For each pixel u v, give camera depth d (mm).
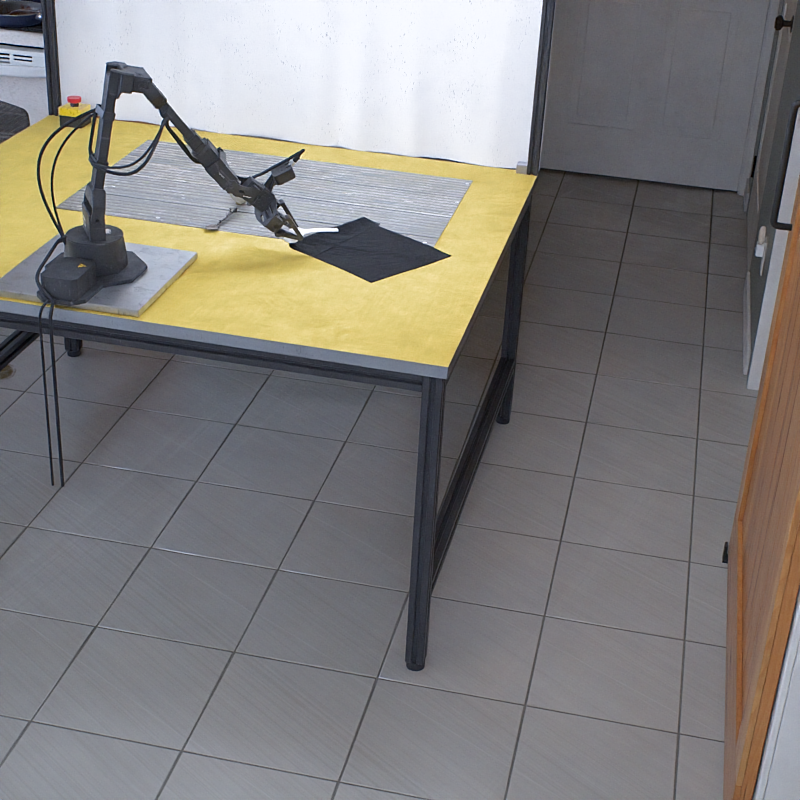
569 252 5418
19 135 3874
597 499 3798
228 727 2910
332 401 4219
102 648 3117
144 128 3993
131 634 3167
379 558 3490
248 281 3055
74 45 3983
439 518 3260
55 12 3938
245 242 3257
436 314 2953
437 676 3094
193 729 2901
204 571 3400
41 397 4141
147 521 3582
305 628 3221
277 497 3719
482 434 3631
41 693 2972
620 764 2875
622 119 6118
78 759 2802
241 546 3505
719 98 5993
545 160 6273
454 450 3994
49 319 2814
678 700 3067
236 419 4086
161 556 3447
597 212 5842
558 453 4013
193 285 3019
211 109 3971
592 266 5304
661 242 5570
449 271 3168
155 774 2776
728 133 6045
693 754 2914
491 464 3939
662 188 6166
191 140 2952
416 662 3093
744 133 6030
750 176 6026
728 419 4255
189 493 3713
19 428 3970
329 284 3064
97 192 2920
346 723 2941
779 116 4773
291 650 3147
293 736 2896
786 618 2404
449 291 3066
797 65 4307
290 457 3909
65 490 3692
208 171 3002
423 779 2805
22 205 3393
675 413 4271
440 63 3772
